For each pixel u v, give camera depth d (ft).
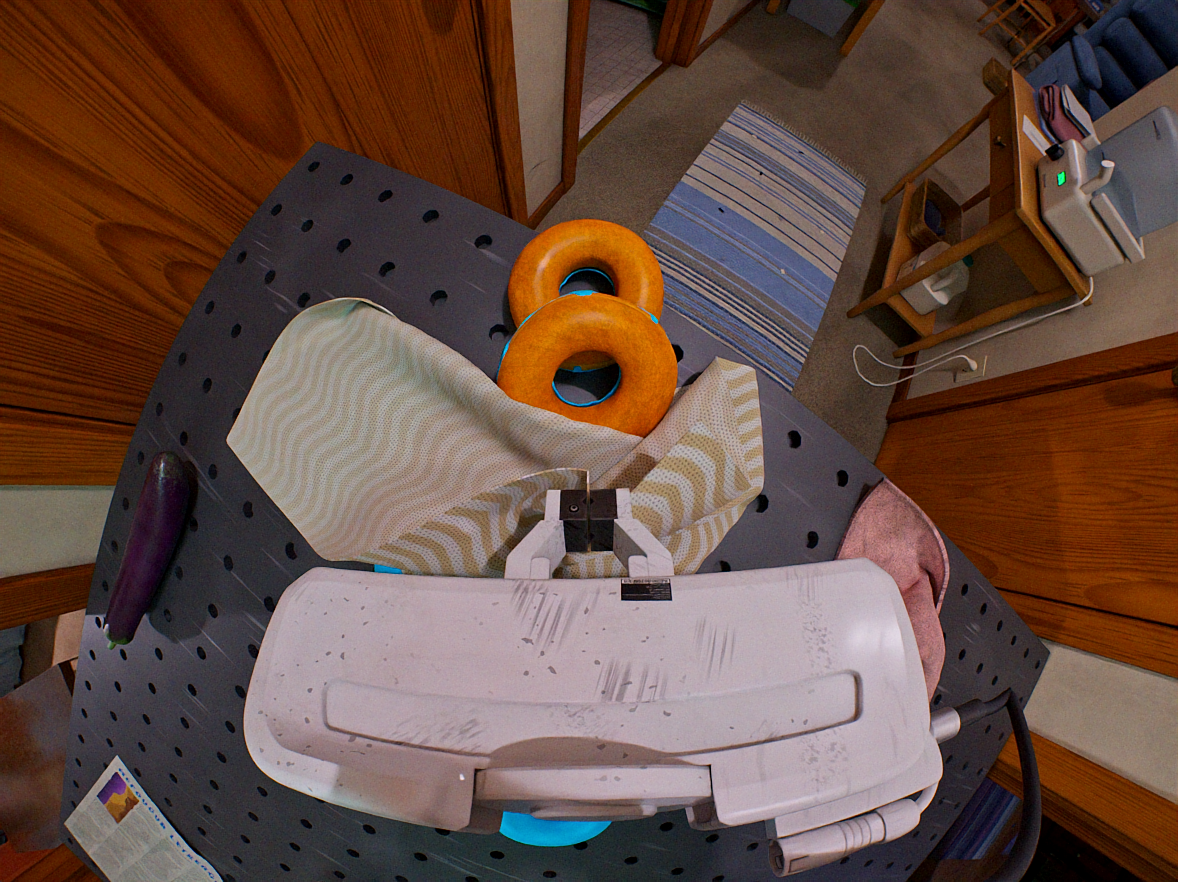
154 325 0.878
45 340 0.518
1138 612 0.874
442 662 0.332
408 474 0.822
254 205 1.026
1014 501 1.939
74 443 0.683
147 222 0.667
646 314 0.742
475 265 0.895
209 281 0.836
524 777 0.233
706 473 0.603
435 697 0.314
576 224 0.788
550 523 0.494
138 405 0.939
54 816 1.580
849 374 3.940
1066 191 1.244
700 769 0.253
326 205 0.873
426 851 0.813
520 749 0.284
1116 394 1.306
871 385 3.959
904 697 0.276
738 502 0.816
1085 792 0.713
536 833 0.738
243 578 0.819
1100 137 1.494
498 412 0.736
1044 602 1.390
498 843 0.833
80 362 0.648
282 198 0.863
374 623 0.356
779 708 0.300
